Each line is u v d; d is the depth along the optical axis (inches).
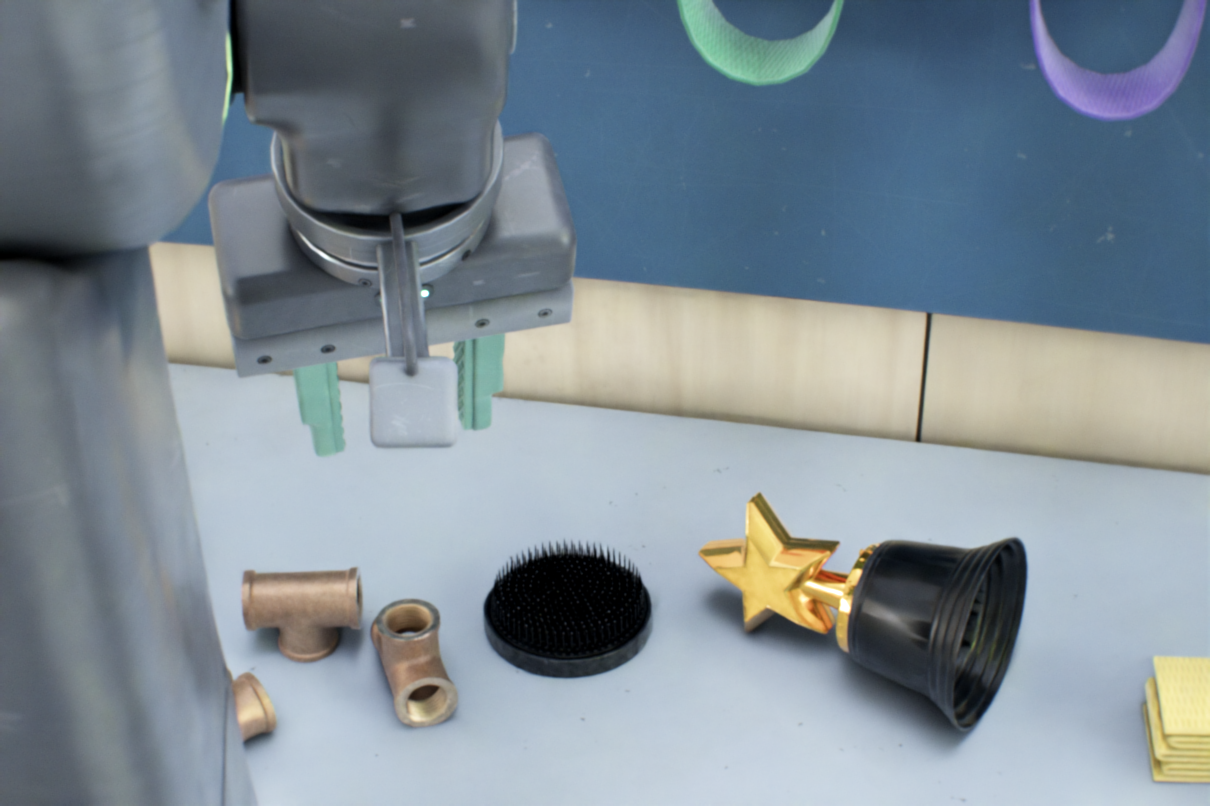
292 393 43.18
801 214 38.80
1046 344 39.92
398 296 21.30
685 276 40.23
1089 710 34.23
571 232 23.31
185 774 6.99
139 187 5.24
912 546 33.71
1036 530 38.63
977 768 33.12
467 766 33.46
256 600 35.05
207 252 43.16
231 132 40.50
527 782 33.12
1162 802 32.23
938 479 40.12
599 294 41.62
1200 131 35.75
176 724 6.86
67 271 5.69
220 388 43.41
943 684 32.31
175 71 5.06
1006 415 41.14
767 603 35.20
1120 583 37.17
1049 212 37.53
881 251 38.89
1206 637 35.76
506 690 35.06
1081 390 40.37
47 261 6.19
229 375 43.85
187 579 7.32
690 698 34.81
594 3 37.07
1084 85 33.53
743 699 34.76
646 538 38.67
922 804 32.45
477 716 34.50
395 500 39.84
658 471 40.52
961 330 40.18
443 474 40.56
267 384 43.51
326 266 22.54
